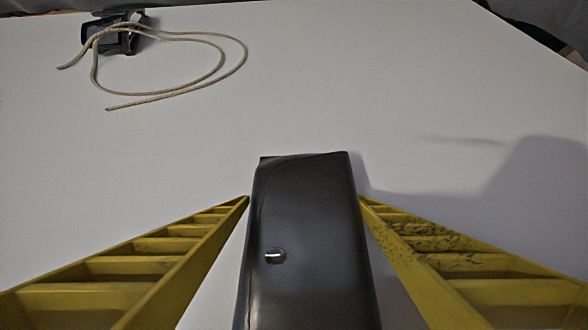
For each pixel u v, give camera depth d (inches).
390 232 2.92
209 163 6.21
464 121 6.80
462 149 6.14
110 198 5.65
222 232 3.23
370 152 6.21
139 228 5.12
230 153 6.40
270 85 8.38
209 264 2.77
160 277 2.32
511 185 5.40
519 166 5.72
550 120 6.67
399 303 4.04
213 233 2.91
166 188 5.76
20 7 14.33
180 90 8.43
